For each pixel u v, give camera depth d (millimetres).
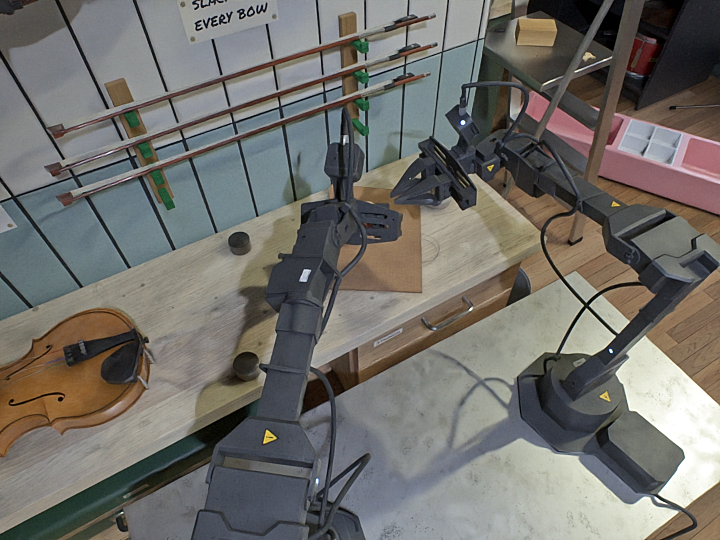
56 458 819
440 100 1214
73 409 784
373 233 724
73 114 805
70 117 806
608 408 890
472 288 1146
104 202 940
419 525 853
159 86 845
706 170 2444
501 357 1047
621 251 655
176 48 818
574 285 1157
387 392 1002
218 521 448
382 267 1046
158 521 863
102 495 1026
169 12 776
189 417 858
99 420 799
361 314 981
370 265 1049
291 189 1162
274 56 916
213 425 1113
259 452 482
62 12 707
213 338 953
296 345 548
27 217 884
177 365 919
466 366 1035
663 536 1510
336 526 846
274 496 459
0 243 890
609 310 1114
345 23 925
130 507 878
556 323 1095
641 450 872
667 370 1023
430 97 1190
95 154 838
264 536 441
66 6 704
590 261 2163
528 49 1543
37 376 807
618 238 654
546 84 1433
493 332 1084
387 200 1167
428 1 1005
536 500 875
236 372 880
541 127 1520
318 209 667
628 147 2437
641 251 635
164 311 993
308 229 626
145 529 856
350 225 667
